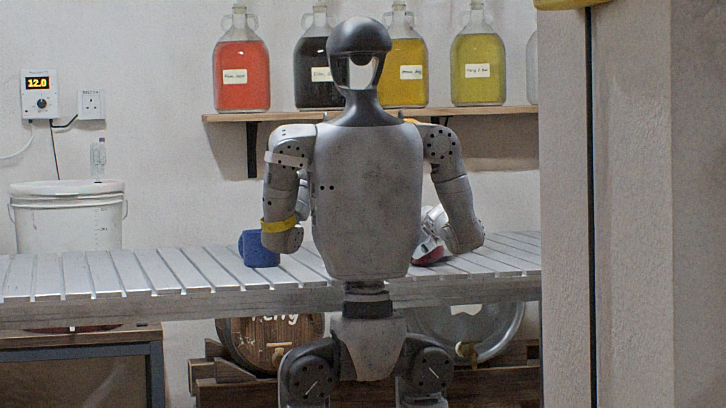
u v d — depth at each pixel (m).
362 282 2.851
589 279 1.343
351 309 2.816
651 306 1.220
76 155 4.573
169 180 4.628
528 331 4.865
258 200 4.681
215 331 4.684
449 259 3.401
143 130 4.604
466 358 4.267
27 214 4.125
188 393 4.682
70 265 3.507
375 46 2.754
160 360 4.165
